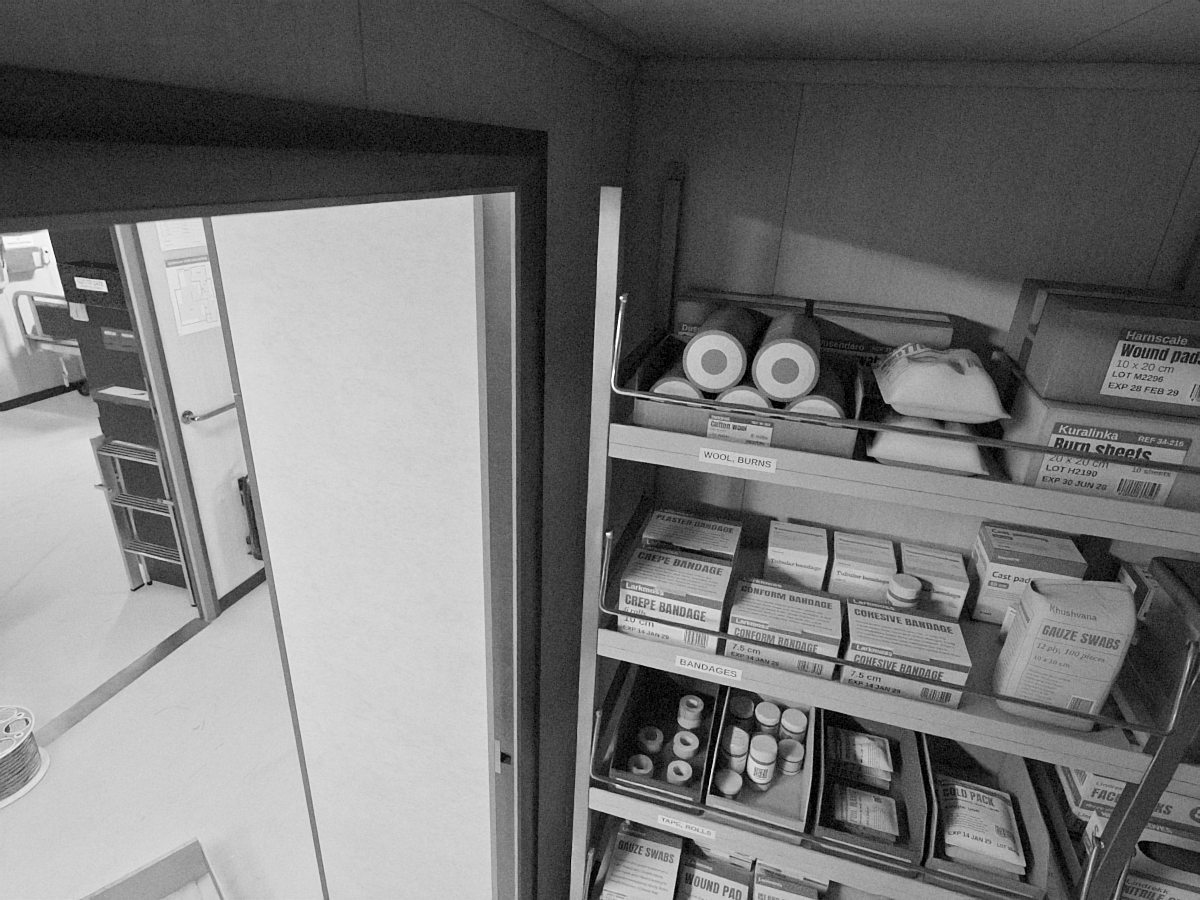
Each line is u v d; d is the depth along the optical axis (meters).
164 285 2.649
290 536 1.300
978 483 0.904
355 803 1.562
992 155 1.135
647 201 1.321
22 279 5.289
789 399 0.994
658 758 1.441
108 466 3.083
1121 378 0.865
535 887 1.443
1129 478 0.882
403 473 1.165
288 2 0.455
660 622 1.106
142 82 0.356
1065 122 1.092
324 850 1.672
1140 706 1.113
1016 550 1.236
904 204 1.198
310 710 1.482
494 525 1.061
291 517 1.281
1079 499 0.875
